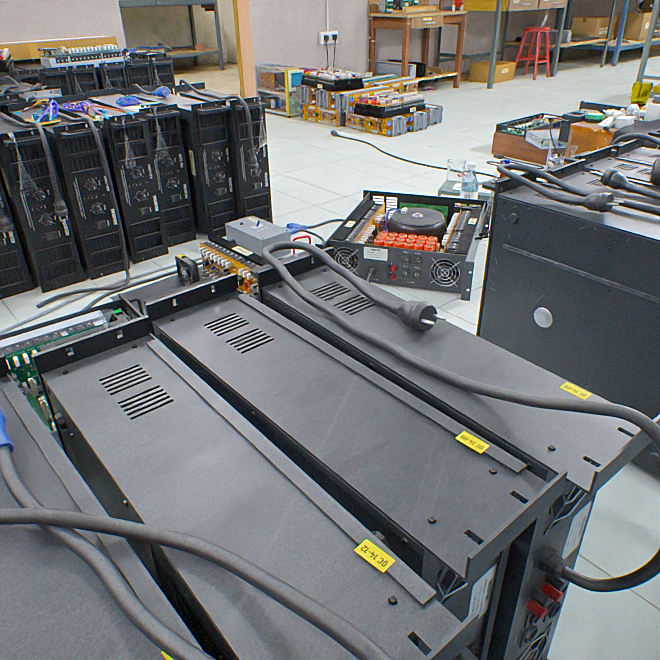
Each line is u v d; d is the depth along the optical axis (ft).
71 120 6.185
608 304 3.589
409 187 9.261
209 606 1.370
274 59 14.924
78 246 6.488
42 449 1.829
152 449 1.837
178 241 7.365
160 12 21.759
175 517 1.601
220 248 6.179
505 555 1.928
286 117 14.217
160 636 1.215
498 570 1.942
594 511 3.591
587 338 3.785
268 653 1.272
